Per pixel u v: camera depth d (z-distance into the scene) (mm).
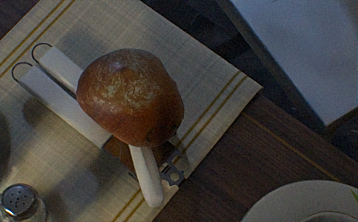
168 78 811
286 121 888
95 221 838
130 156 843
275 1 993
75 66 874
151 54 823
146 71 798
